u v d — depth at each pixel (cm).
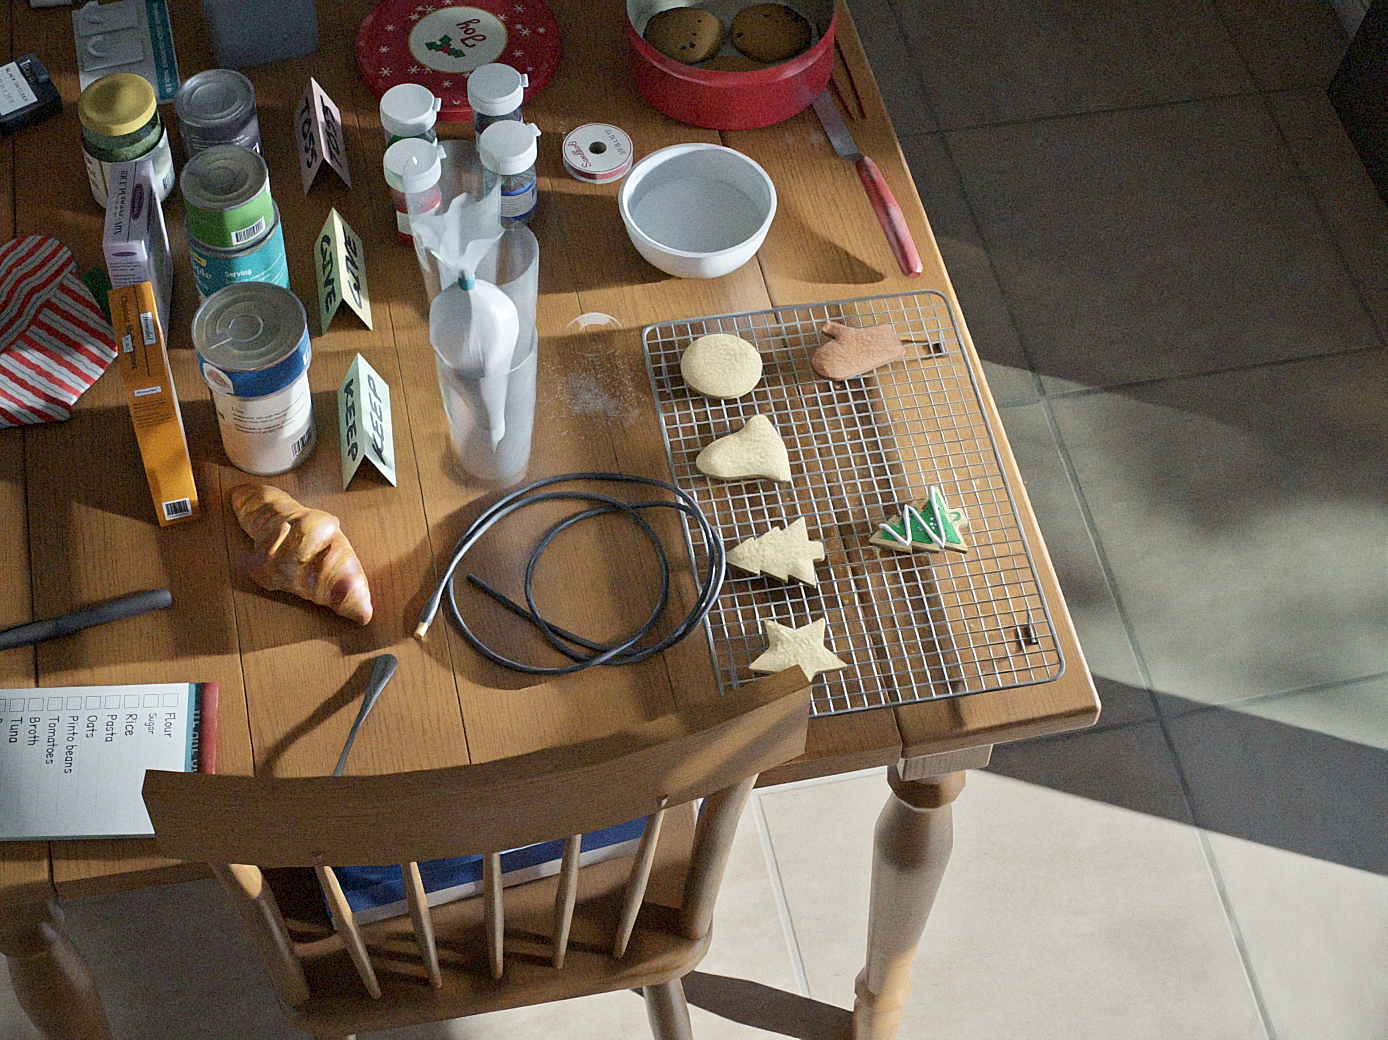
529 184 200.5
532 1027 241.3
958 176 312.5
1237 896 251.0
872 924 218.0
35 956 187.6
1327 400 291.4
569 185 207.4
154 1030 239.9
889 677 178.4
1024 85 323.0
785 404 193.5
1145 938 248.1
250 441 185.1
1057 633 180.9
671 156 202.5
